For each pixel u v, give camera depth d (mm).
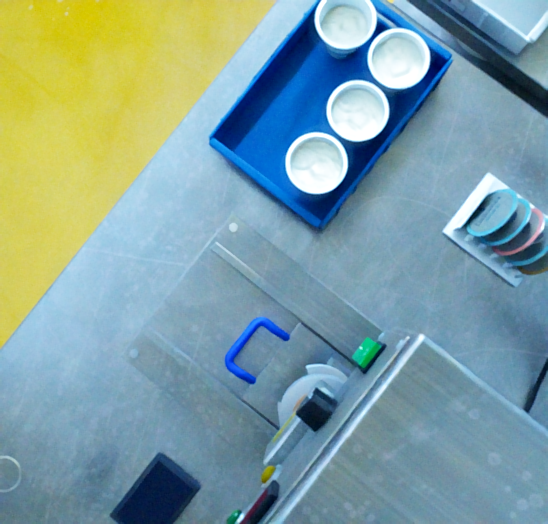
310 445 465
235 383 870
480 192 879
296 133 897
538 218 824
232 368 831
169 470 869
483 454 410
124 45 1784
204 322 876
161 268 897
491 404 411
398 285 885
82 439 887
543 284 878
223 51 1774
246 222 897
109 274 899
